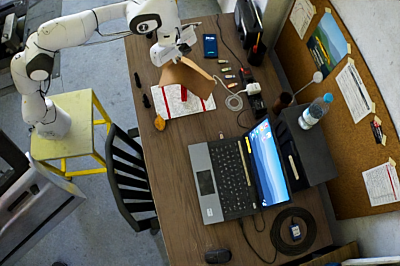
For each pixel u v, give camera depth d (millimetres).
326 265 1066
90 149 1418
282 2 1285
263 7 1329
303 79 1373
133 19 877
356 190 1101
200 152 1242
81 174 1816
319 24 1089
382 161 899
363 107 953
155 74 1378
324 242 1155
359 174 1063
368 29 821
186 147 1268
